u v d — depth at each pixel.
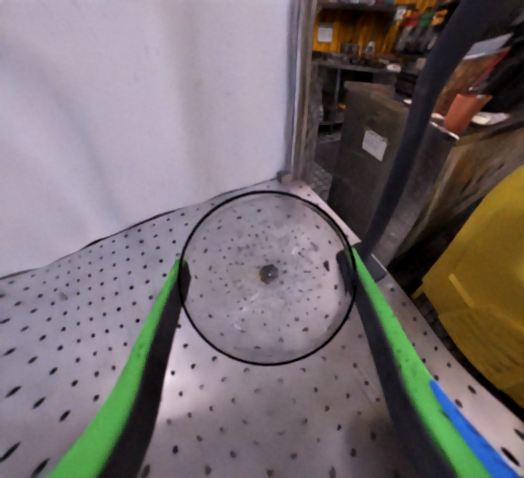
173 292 0.079
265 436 0.165
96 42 0.164
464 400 0.176
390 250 0.989
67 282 0.269
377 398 0.187
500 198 0.531
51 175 0.218
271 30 0.218
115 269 0.290
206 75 0.239
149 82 0.207
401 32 2.111
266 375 0.209
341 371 0.209
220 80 0.252
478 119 0.622
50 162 0.207
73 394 0.179
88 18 0.157
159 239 0.326
